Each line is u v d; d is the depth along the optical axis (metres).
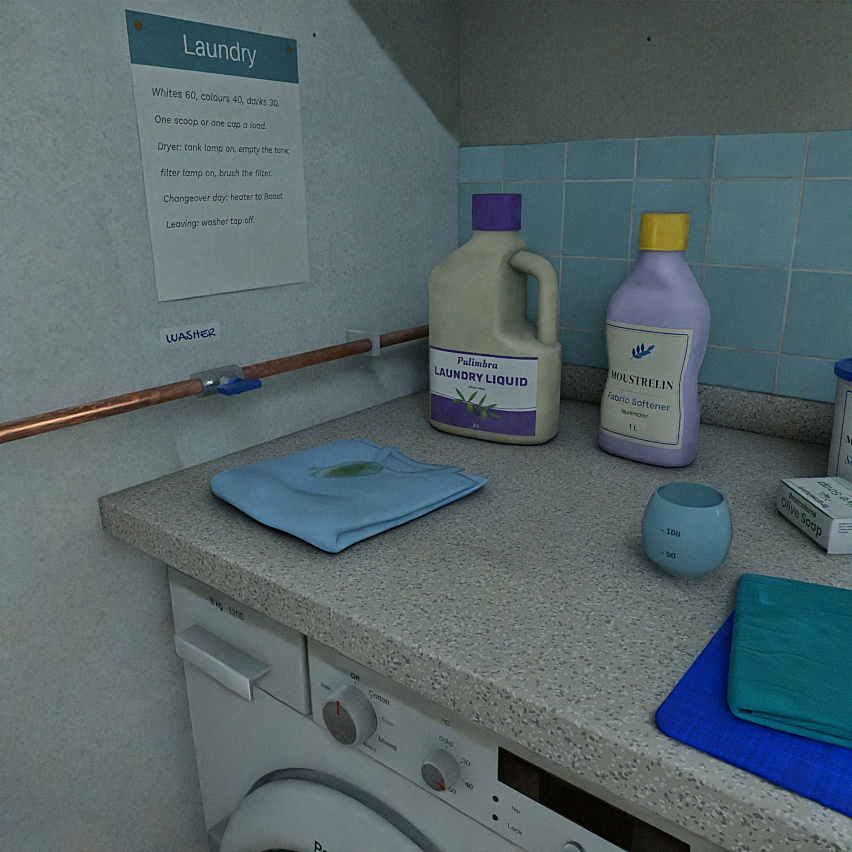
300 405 0.951
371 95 0.948
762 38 0.827
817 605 0.516
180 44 0.732
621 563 0.611
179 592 0.790
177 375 0.802
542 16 0.978
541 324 0.861
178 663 0.874
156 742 0.870
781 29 0.813
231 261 0.826
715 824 0.389
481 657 0.491
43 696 0.748
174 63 0.731
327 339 0.967
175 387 0.749
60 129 0.662
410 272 1.071
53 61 0.646
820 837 0.354
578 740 0.434
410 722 0.601
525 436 0.881
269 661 0.712
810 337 0.866
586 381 1.053
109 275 0.722
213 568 0.643
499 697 0.466
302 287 0.918
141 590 0.816
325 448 0.829
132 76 0.701
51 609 0.738
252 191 0.831
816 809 0.368
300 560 0.621
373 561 0.618
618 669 0.477
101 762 0.816
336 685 0.653
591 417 0.994
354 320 1.000
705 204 0.902
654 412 0.799
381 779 0.659
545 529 0.673
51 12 0.637
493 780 0.557
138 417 0.775
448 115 1.073
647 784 0.411
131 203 0.726
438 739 0.585
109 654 0.799
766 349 0.899
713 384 0.950
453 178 1.108
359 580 0.589
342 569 0.606
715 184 0.889
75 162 0.677
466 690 0.483
